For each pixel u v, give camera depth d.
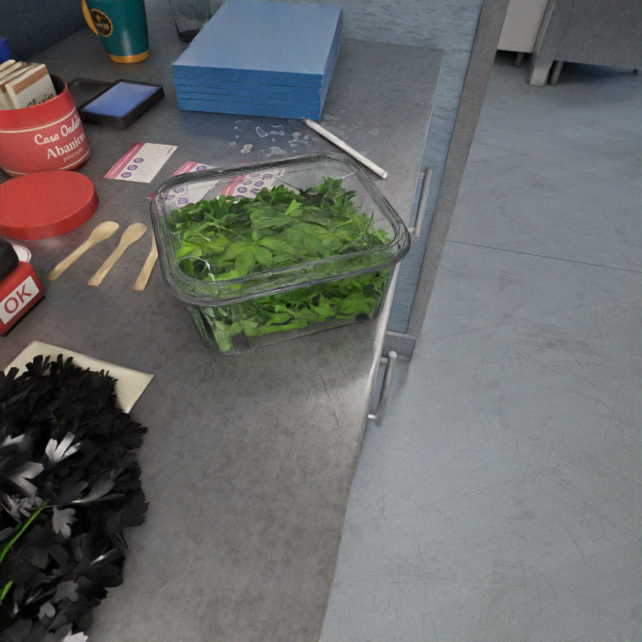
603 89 2.984
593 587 1.097
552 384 1.474
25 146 0.513
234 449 0.329
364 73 0.774
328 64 0.691
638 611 1.067
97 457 0.306
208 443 0.332
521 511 1.210
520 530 1.179
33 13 0.789
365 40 0.904
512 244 1.931
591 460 1.308
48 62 0.776
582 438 1.352
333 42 0.719
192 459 0.323
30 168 0.531
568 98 2.883
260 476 0.316
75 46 0.826
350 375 0.373
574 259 1.877
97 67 0.767
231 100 0.651
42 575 0.243
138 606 0.265
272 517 0.299
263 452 0.328
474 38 0.859
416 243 1.209
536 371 1.507
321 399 0.358
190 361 0.379
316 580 0.276
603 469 1.291
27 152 0.518
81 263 0.453
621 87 3.011
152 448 0.328
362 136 0.632
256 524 0.296
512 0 2.925
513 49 3.108
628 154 2.443
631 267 1.852
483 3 0.813
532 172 2.305
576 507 1.220
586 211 2.097
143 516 0.292
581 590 1.092
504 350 1.561
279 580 0.275
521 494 1.240
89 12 0.733
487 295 1.731
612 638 1.031
